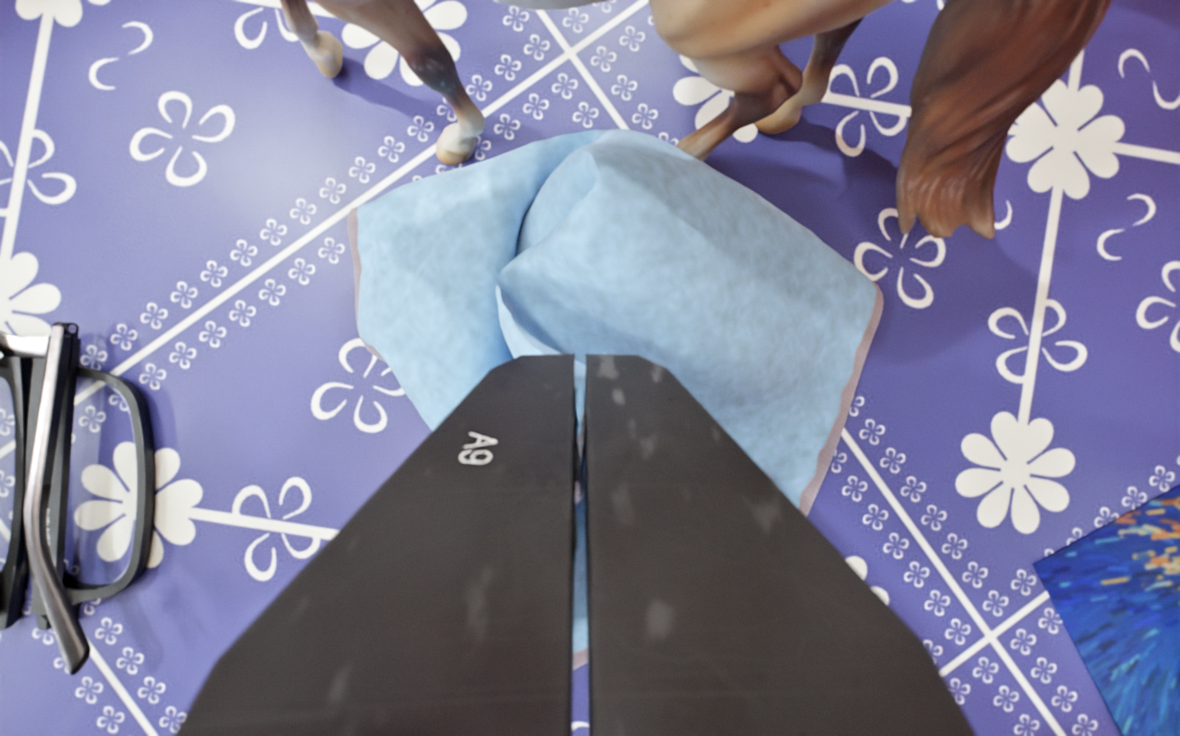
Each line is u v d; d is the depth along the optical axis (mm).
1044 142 179
